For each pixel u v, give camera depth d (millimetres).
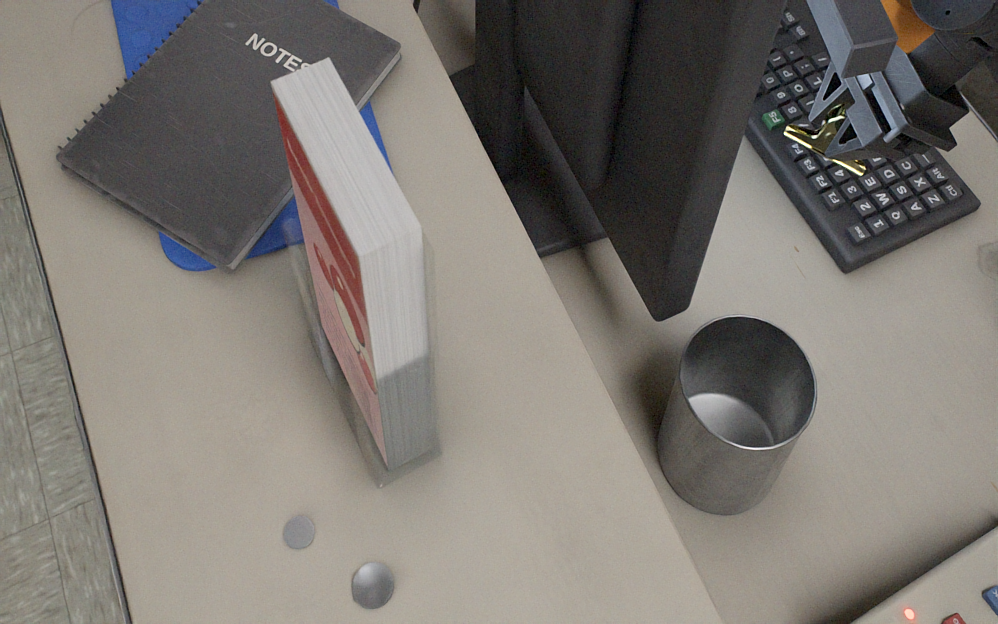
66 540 1753
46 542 1752
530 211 976
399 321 520
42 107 775
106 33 810
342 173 484
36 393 1876
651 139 718
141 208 717
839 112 823
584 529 632
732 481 801
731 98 624
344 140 493
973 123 1050
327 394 671
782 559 839
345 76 776
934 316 947
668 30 648
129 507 634
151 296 703
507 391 674
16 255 2009
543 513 636
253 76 774
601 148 773
